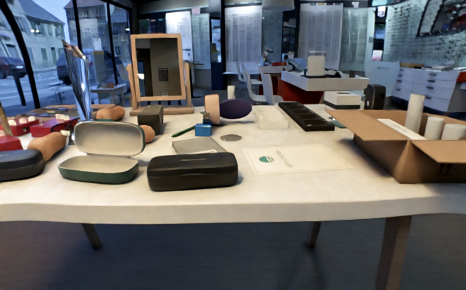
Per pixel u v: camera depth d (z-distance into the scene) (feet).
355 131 1.546
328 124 2.495
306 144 2.153
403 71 13.937
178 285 3.700
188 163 1.461
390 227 2.025
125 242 4.584
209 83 24.641
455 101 10.784
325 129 2.462
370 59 18.771
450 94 10.745
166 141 2.285
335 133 2.428
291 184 1.505
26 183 1.539
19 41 10.565
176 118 3.099
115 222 1.370
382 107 2.602
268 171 1.669
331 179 1.556
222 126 2.731
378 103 2.596
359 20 18.453
